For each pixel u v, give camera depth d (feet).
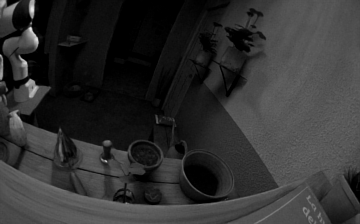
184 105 5.155
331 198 0.335
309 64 1.295
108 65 11.141
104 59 6.658
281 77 1.743
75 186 0.949
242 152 2.197
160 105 9.098
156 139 4.248
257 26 2.325
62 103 5.045
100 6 4.790
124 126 6.060
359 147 0.586
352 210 0.187
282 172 1.431
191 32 6.841
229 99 2.853
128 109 7.239
